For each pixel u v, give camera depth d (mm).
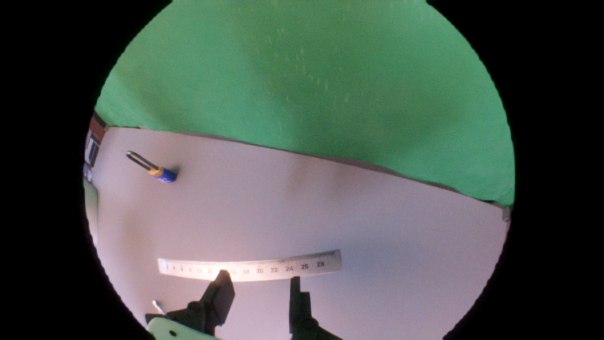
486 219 185
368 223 221
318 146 241
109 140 395
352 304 185
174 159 291
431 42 64
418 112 130
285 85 148
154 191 273
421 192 226
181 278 213
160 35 86
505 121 56
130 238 243
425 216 213
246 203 247
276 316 188
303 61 119
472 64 51
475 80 61
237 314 191
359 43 92
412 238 205
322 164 256
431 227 206
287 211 238
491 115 71
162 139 317
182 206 256
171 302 195
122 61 99
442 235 198
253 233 232
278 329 180
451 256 183
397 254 201
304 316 87
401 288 183
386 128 171
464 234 189
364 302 184
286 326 181
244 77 146
